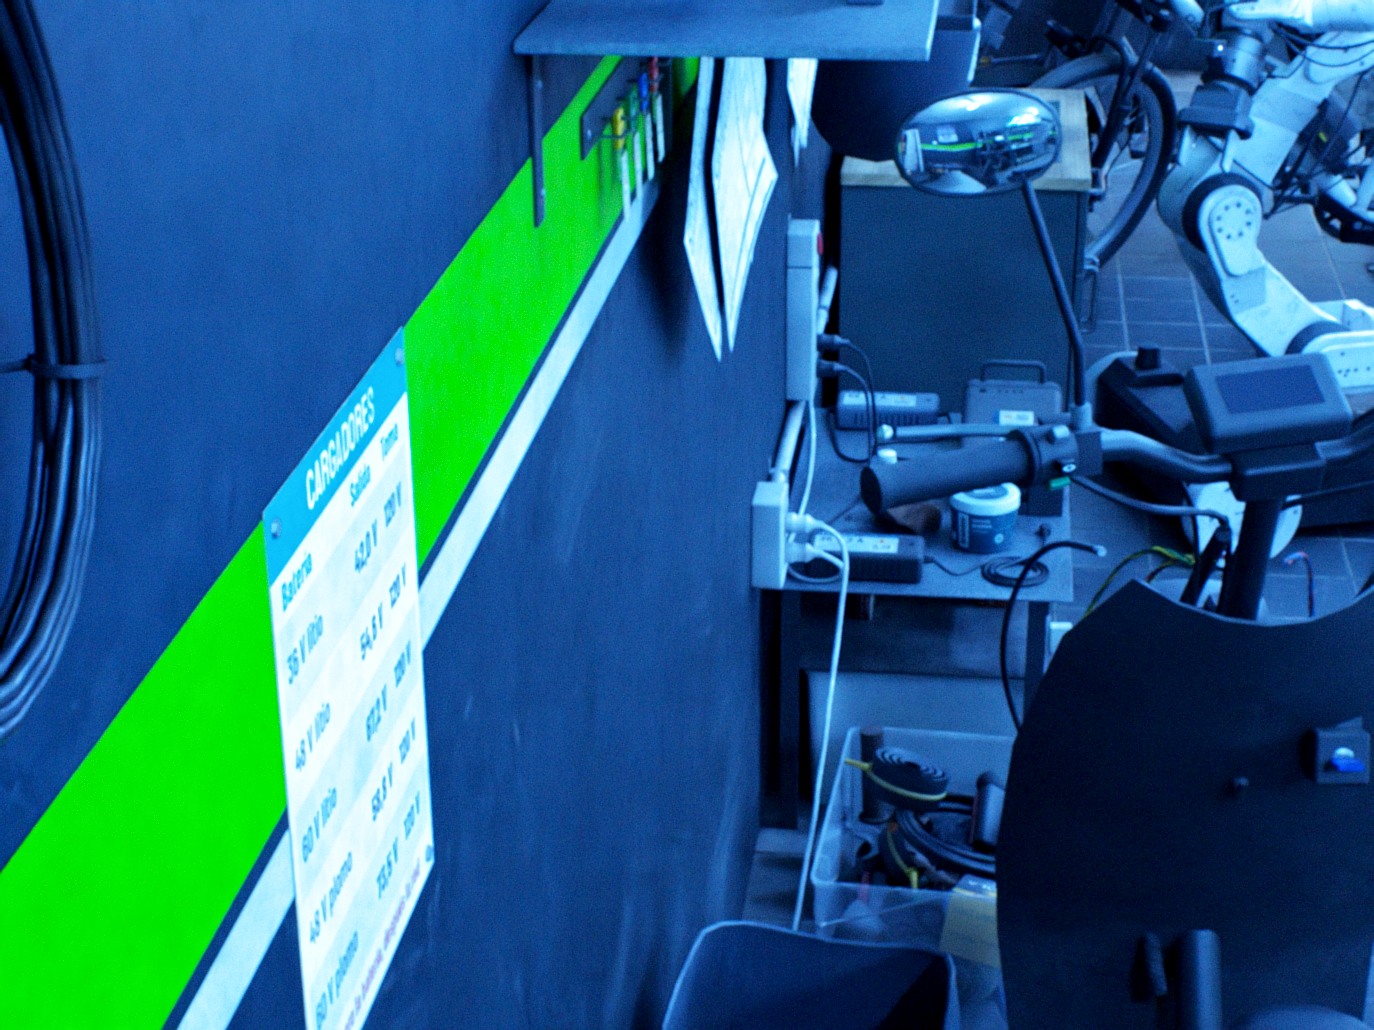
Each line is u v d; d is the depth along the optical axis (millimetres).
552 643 1684
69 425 685
